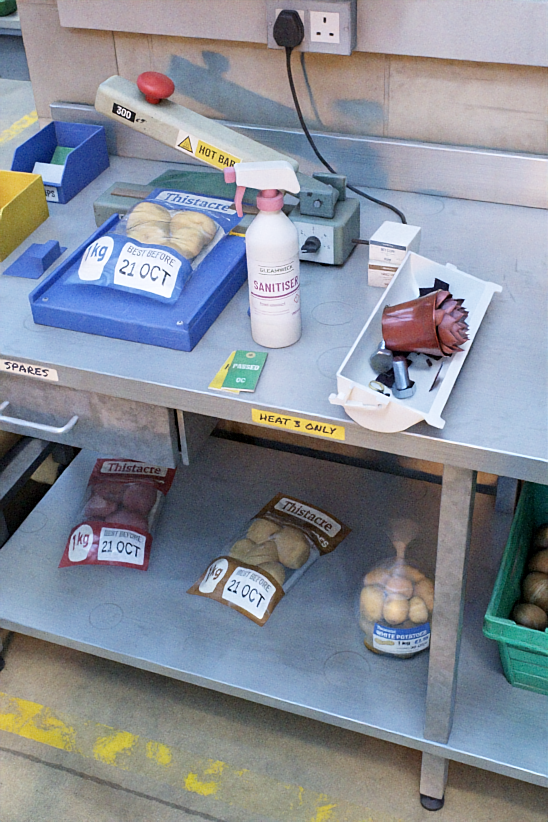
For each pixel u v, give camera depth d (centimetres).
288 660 187.7
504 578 177.6
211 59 189.8
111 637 193.7
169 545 212.2
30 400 156.8
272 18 173.1
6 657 216.6
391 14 170.1
